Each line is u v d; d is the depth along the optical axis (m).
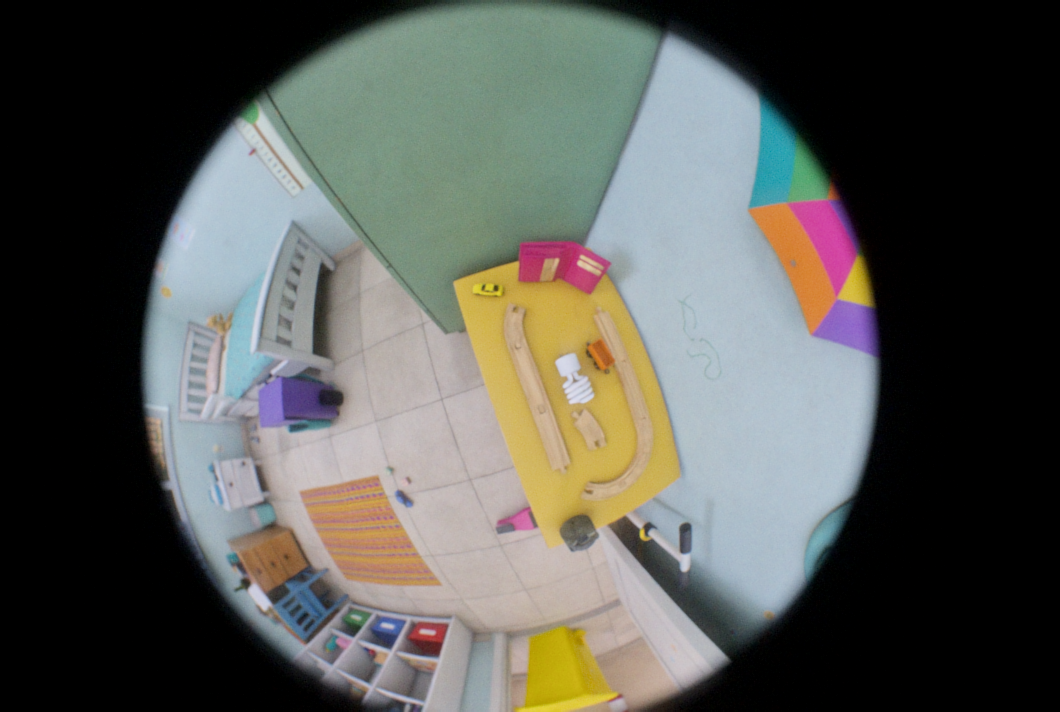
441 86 0.080
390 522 0.759
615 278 0.475
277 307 0.530
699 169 0.123
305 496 0.746
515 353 0.427
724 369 0.235
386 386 0.901
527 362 0.421
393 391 0.896
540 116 0.153
